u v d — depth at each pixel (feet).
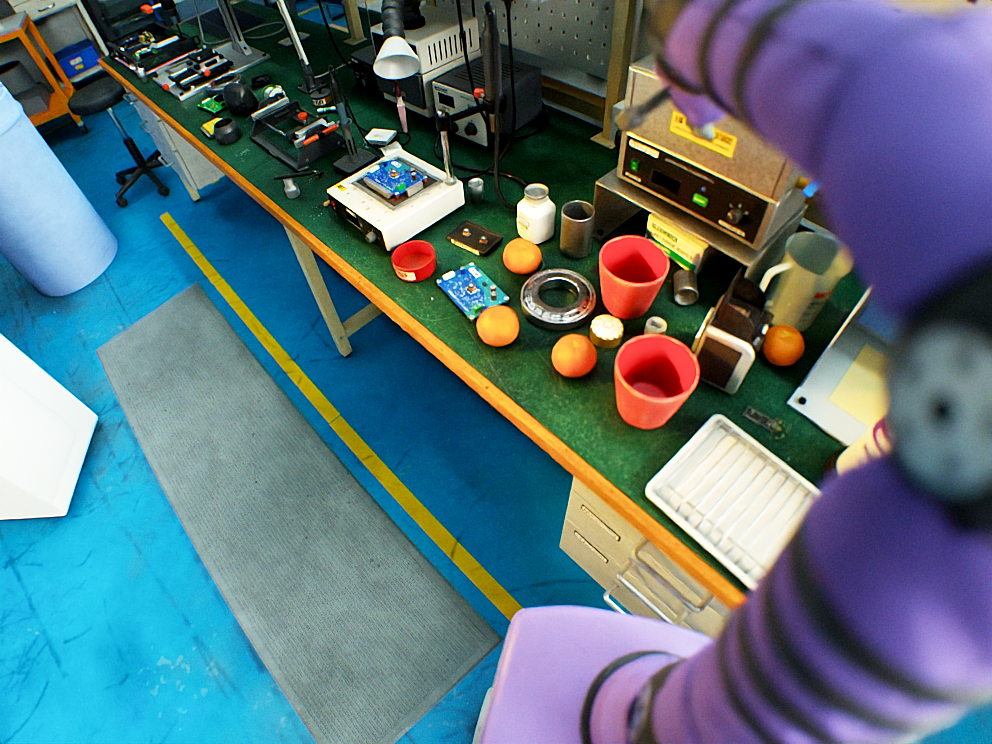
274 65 5.168
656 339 2.260
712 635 2.530
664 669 1.268
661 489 2.093
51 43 11.683
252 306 6.685
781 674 0.654
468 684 3.997
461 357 2.675
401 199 3.123
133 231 8.051
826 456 2.171
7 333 6.970
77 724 3.951
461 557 4.621
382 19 3.114
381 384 5.779
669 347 2.259
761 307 2.194
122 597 4.599
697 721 0.904
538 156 3.641
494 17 2.481
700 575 1.967
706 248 2.700
